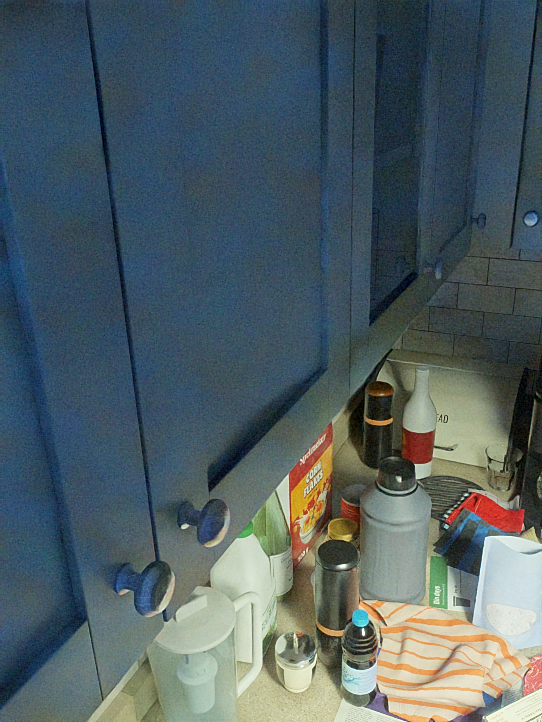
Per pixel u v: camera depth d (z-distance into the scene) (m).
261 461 0.600
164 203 0.409
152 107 0.385
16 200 0.305
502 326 1.860
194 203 0.454
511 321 1.844
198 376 0.476
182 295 0.442
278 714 1.044
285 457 0.651
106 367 0.381
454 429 1.683
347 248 0.728
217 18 0.447
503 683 1.077
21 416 0.338
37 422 0.348
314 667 1.060
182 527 0.482
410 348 2.005
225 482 0.540
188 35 0.420
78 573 0.386
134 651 0.452
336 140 0.653
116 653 0.432
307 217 0.635
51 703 0.380
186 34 0.418
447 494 1.551
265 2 0.503
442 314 1.922
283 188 0.578
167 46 0.389
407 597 1.222
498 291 1.829
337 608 1.059
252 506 0.596
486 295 1.847
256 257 0.550
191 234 0.456
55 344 0.341
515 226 1.452
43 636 0.377
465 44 1.160
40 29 0.303
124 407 0.402
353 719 1.030
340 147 0.665
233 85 0.478
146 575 0.405
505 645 1.125
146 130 0.383
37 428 0.349
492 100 1.382
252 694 1.079
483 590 1.151
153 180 0.396
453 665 1.074
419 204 1.012
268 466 0.616
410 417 1.572
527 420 1.890
